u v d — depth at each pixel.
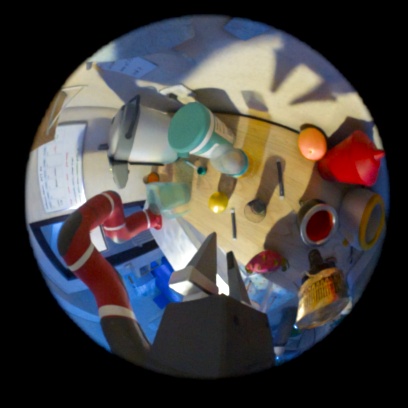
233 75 0.121
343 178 0.092
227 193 0.363
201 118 0.192
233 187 0.348
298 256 0.242
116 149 0.244
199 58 0.086
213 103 0.285
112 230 0.409
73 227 0.107
